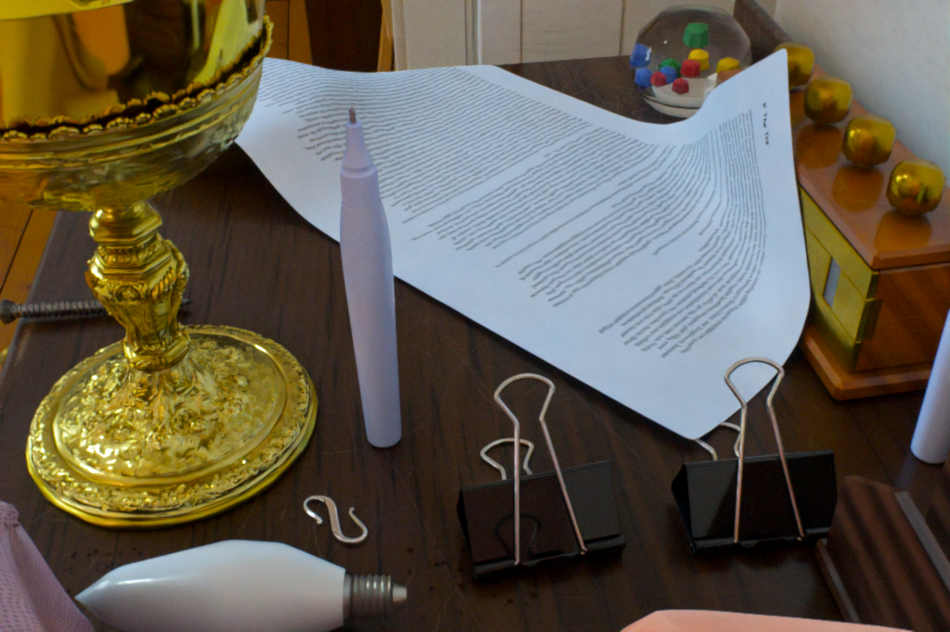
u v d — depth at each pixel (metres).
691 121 0.565
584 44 0.775
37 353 0.445
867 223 0.393
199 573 0.309
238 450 0.379
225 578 0.307
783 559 0.350
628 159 0.570
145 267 0.352
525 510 0.345
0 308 0.456
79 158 0.280
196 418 0.381
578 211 0.527
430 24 1.704
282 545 0.322
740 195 0.492
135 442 0.374
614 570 0.348
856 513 0.318
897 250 0.379
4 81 0.260
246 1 0.292
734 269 0.479
